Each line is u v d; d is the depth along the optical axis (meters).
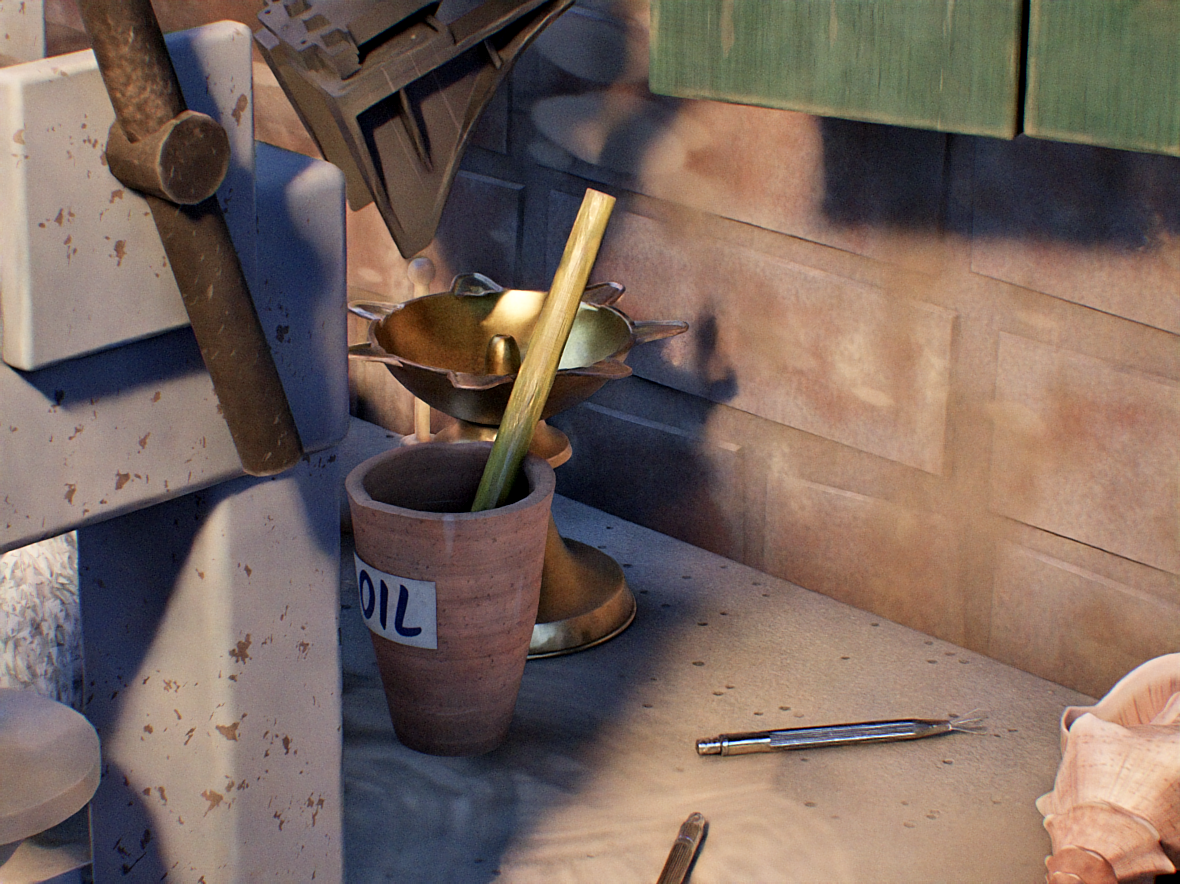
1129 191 1.336
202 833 1.038
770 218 1.474
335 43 1.288
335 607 1.039
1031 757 1.325
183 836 1.046
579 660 1.404
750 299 1.493
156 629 1.029
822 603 1.460
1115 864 1.184
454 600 1.282
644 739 1.337
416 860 1.242
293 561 1.021
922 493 1.454
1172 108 1.153
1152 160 1.324
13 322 0.909
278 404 0.952
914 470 1.454
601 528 1.535
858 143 1.429
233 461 0.987
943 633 1.462
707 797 1.290
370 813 1.276
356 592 1.465
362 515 1.284
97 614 1.049
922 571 1.463
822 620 1.444
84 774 0.978
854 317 1.453
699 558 1.504
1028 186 1.371
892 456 1.457
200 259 0.920
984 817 1.278
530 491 1.318
